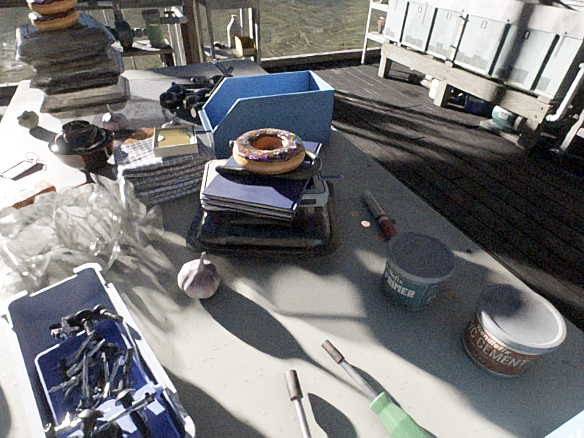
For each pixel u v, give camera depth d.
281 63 4.211
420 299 0.438
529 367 0.400
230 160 0.528
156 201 0.626
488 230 1.912
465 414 0.360
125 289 0.480
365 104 3.316
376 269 0.515
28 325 0.388
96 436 0.268
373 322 0.444
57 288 0.399
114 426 0.269
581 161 2.519
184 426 0.286
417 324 0.443
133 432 0.282
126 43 3.062
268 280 0.496
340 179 0.703
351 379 0.387
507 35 2.532
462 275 0.508
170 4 3.323
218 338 0.424
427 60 3.281
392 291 0.452
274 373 0.391
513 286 0.395
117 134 0.837
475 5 2.689
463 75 2.962
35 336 0.380
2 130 0.855
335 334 0.430
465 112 3.196
